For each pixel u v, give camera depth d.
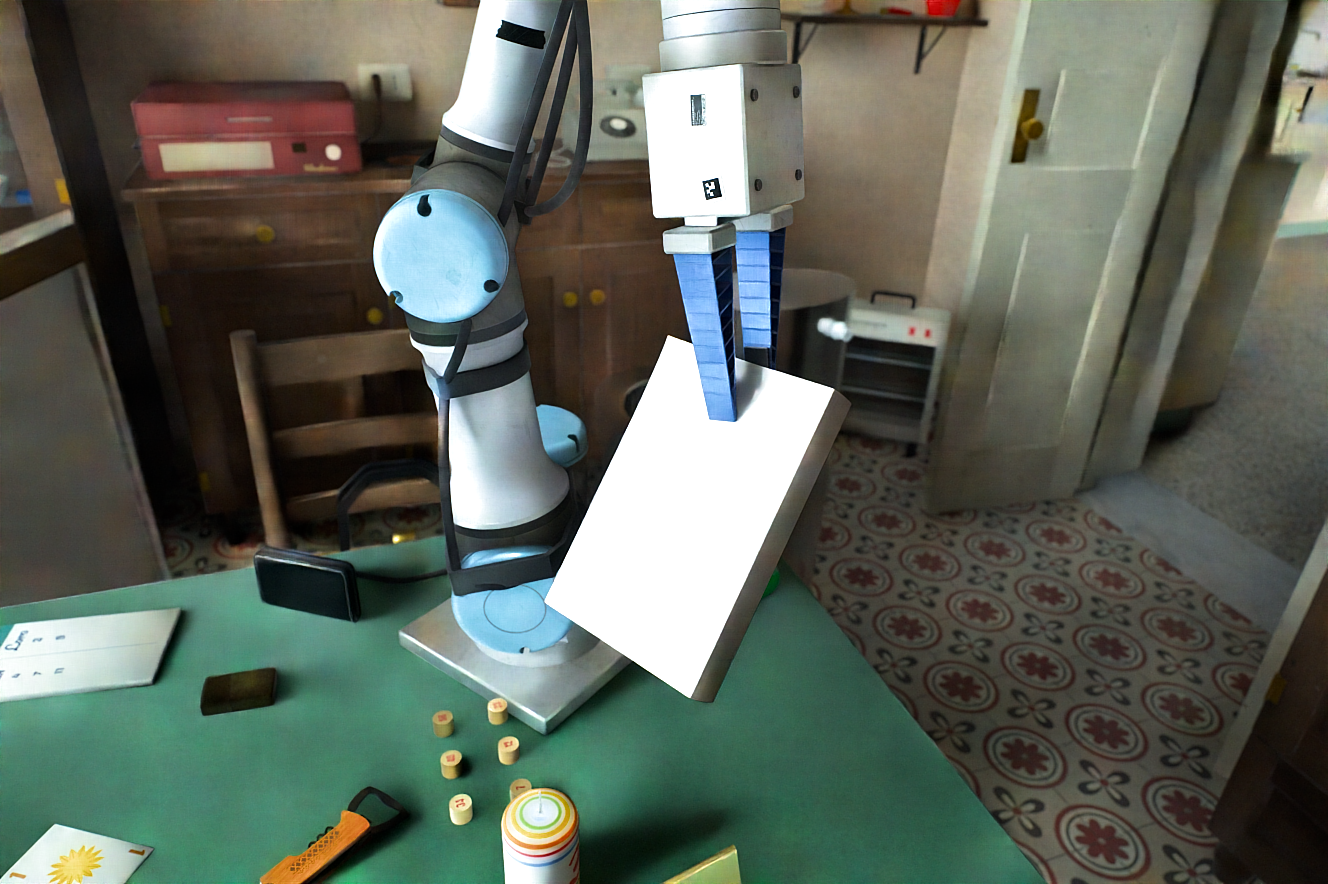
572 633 0.796
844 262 2.983
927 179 2.950
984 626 2.082
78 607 0.870
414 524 2.355
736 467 0.528
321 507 1.276
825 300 1.620
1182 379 2.885
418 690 0.791
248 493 2.145
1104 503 2.590
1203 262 2.464
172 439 2.444
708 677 0.501
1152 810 1.641
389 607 0.888
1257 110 2.482
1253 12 2.141
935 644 2.020
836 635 0.878
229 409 2.045
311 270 1.965
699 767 0.728
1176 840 1.586
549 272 2.158
